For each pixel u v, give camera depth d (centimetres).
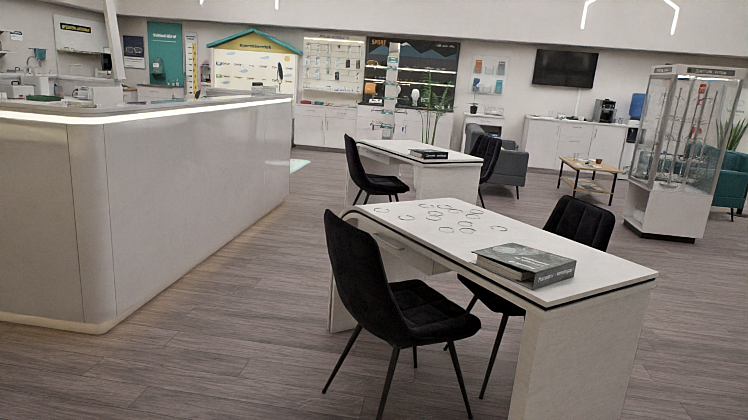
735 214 620.3
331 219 179.0
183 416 193.0
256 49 874.2
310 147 873.2
